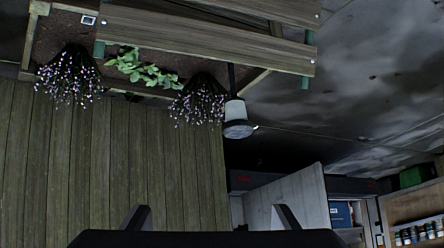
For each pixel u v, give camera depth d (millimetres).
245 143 3523
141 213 180
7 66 1963
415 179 5054
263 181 3158
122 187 2161
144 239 125
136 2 891
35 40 943
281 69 699
